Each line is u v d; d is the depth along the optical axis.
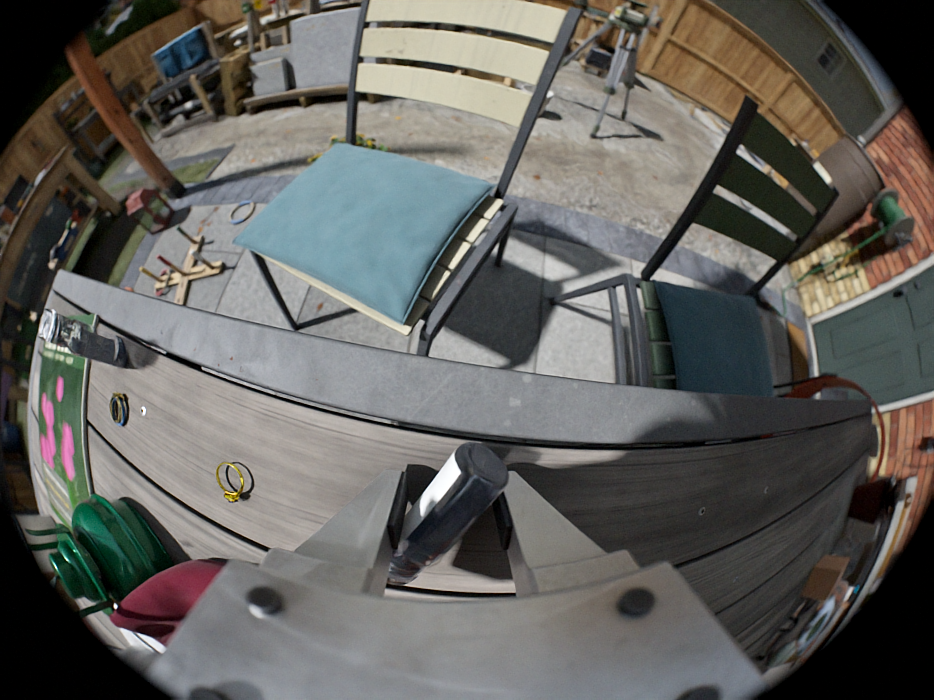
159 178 0.799
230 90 1.044
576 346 0.924
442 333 0.896
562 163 1.249
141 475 0.081
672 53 1.936
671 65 2.162
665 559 0.096
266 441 0.105
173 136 1.277
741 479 0.114
